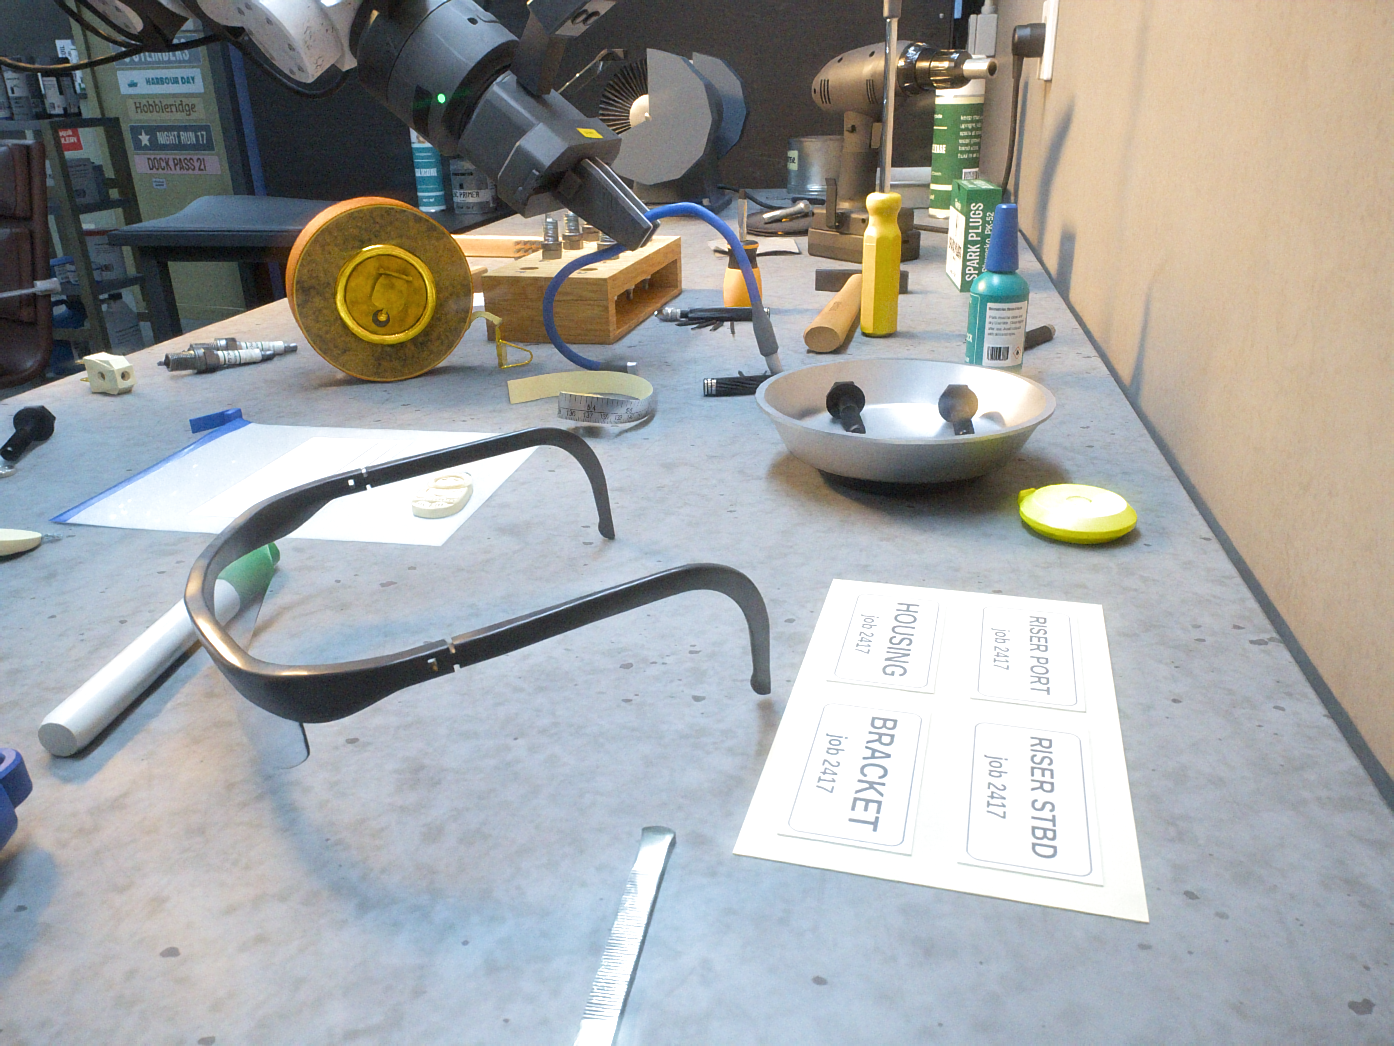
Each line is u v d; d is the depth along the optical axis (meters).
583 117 0.710
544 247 0.890
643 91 1.432
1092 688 0.355
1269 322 0.447
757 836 0.290
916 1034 0.230
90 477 0.572
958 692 0.354
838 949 0.252
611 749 0.330
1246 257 0.481
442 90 0.654
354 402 0.695
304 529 0.498
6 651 0.396
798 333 0.850
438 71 0.651
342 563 0.462
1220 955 0.248
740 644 0.389
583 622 0.306
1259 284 0.462
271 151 2.725
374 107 2.633
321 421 0.657
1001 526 0.483
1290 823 0.291
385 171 2.691
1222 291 0.515
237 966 0.252
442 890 0.274
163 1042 0.232
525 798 0.308
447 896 0.272
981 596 0.418
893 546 0.466
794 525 0.490
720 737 0.334
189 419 0.637
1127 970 0.245
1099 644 0.382
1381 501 0.336
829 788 0.307
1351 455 0.360
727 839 0.290
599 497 0.471
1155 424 0.634
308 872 0.281
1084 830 0.288
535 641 0.300
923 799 0.303
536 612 0.301
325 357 0.715
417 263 0.715
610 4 0.659
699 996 0.241
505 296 0.833
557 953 0.253
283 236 2.284
